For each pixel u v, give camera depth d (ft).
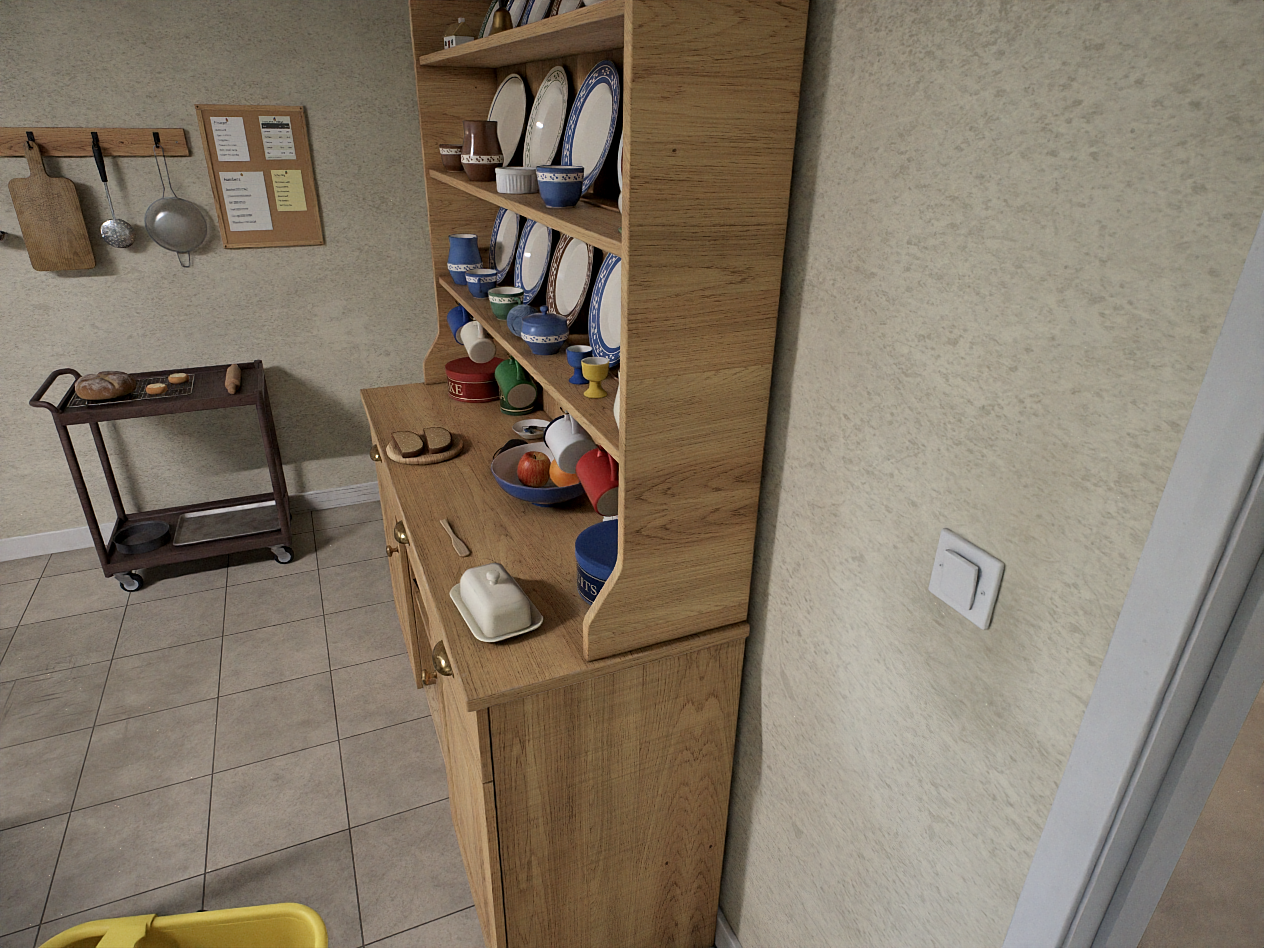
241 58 8.940
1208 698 2.235
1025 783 2.730
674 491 3.752
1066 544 2.425
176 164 9.098
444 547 4.993
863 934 3.844
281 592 9.502
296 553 10.336
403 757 7.125
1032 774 2.695
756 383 3.687
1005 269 2.473
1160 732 2.252
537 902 4.577
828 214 3.230
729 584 4.157
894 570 3.198
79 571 9.848
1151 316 2.073
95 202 8.935
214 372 9.915
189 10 8.580
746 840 4.925
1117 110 2.071
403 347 11.026
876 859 3.640
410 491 5.713
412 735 7.377
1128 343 2.142
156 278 9.479
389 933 5.605
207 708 7.658
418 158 10.114
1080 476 2.343
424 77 6.787
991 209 2.486
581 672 3.928
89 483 10.102
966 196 2.569
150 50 8.584
